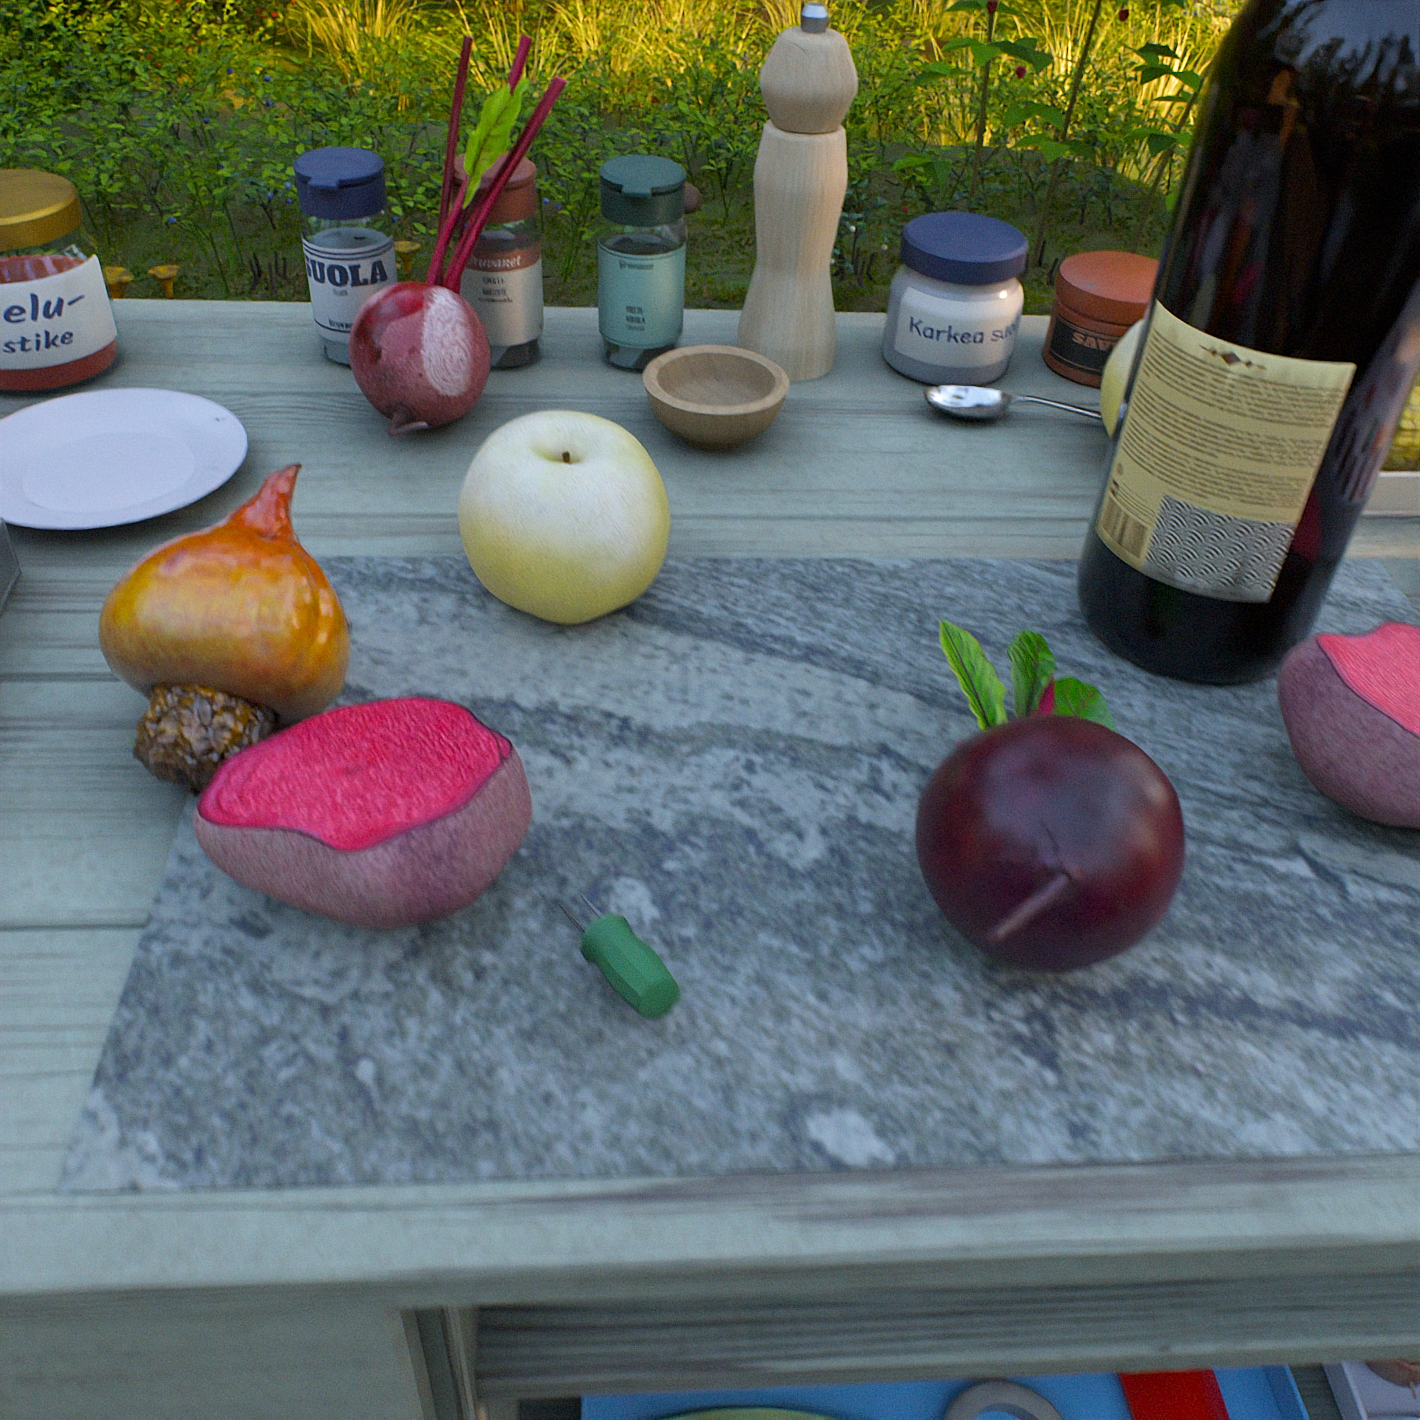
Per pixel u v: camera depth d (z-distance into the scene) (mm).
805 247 683
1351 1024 412
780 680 527
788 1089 385
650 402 651
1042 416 707
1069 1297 492
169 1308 343
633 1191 359
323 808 392
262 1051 386
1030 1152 373
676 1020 401
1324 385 445
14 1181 353
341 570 570
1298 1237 359
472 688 514
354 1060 385
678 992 389
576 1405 698
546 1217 352
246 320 750
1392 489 633
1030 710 480
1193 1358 484
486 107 621
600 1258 345
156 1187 353
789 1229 353
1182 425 475
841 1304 486
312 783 405
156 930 418
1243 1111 386
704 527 610
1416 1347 490
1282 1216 362
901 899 442
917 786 484
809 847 458
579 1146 368
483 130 624
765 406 637
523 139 622
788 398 709
